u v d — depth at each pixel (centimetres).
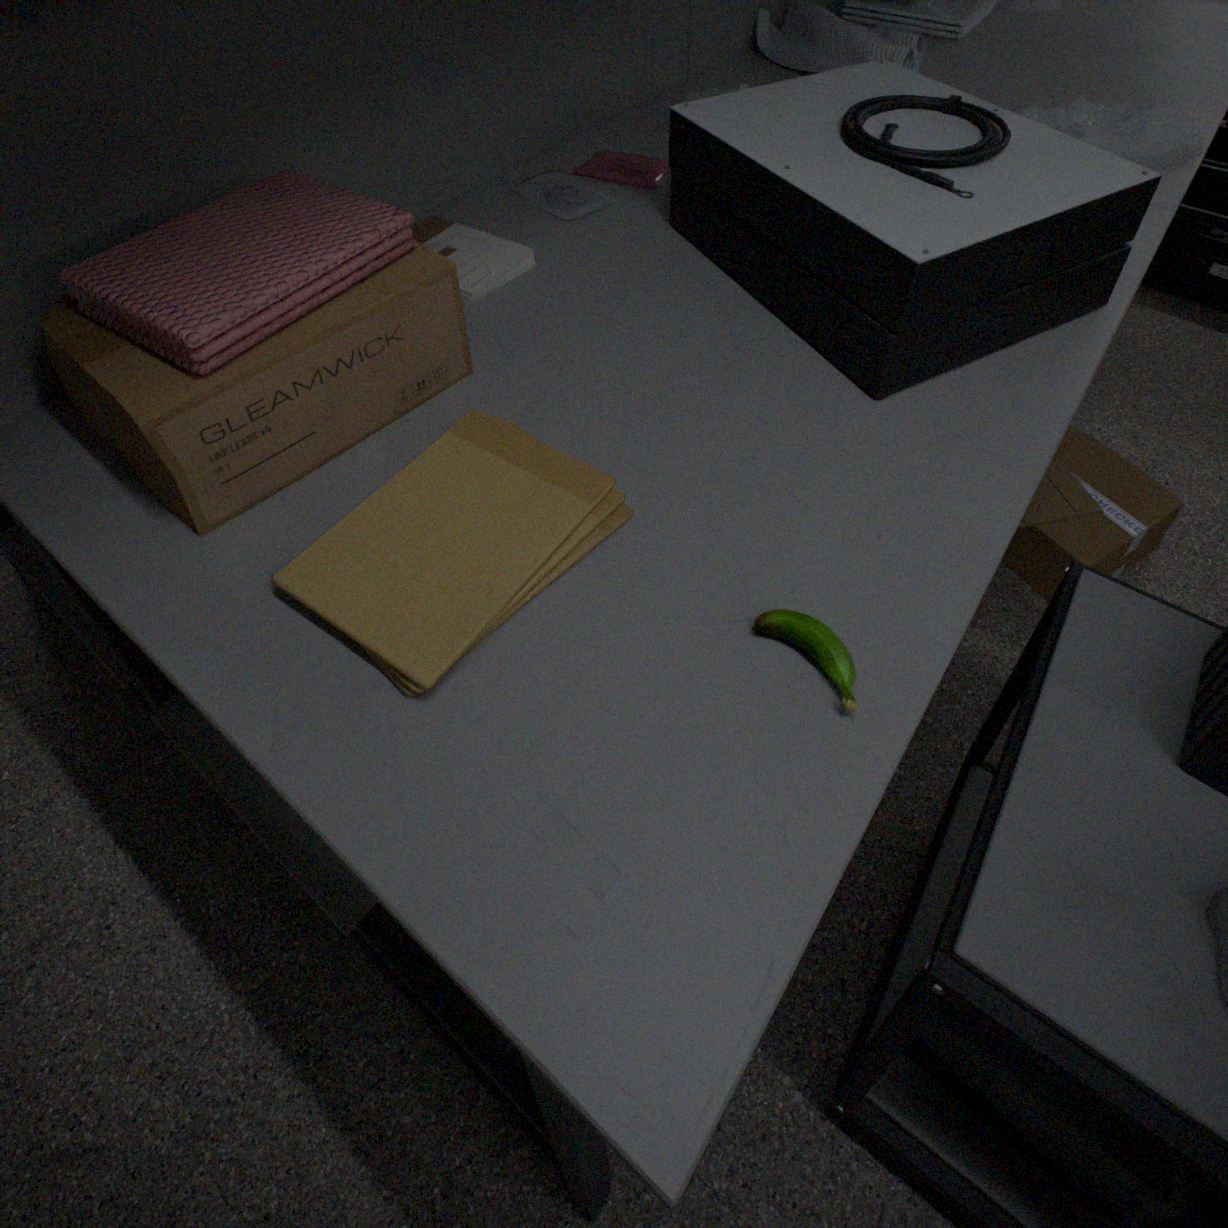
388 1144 114.7
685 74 163.2
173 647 65.5
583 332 98.5
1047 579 182.1
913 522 75.9
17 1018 125.4
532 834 54.9
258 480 75.8
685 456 82.4
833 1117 117.2
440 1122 116.5
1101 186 89.2
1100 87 163.2
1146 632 99.7
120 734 159.7
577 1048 46.2
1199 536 199.2
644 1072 45.4
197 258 74.8
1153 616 101.5
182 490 70.9
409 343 82.9
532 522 72.2
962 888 79.6
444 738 59.9
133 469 78.1
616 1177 112.3
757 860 53.7
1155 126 148.1
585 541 72.8
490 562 68.8
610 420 86.4
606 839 54.6
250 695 62.4
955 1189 102.6
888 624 67.5
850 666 62.4
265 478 76.3
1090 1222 99.3
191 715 118.6
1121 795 84.8
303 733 60.1
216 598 69.1
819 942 133.6
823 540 74.2
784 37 183.9
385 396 83.4
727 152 98.1
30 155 78.3
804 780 57.7
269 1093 118.9
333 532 71.2
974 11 188.2
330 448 80.8
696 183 106.5
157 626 67.0
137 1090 119.1
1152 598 105.5
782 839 54.7
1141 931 75.5
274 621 67.4
